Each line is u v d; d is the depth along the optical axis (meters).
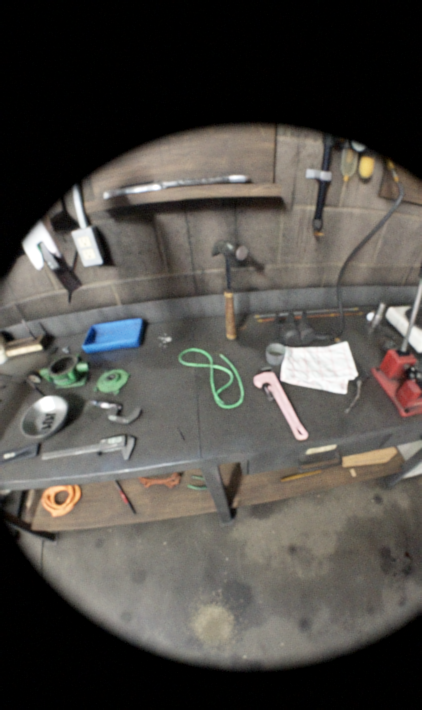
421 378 0.758
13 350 0.784
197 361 0.791
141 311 0.883
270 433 0.620
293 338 0.794
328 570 1.137
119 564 1.128
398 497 1.373
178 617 0.993
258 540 1.232
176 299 0.876
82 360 0.791
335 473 1.245
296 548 1.208
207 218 0.709
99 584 1.055
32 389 0.704
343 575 1.120
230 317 0.792
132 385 0.719
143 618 0.975
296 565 1.155
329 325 0.935
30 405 0.663
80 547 1.162
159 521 1.280
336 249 0.858
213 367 0.774
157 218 0.680
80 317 0.843
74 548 1.154
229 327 0.823
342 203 0.732
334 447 0.687
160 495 1.158
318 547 1.209
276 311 0.993
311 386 0.724
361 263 0.919
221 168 0.593
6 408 0.653
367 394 0.710
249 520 1.297
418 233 0.840
